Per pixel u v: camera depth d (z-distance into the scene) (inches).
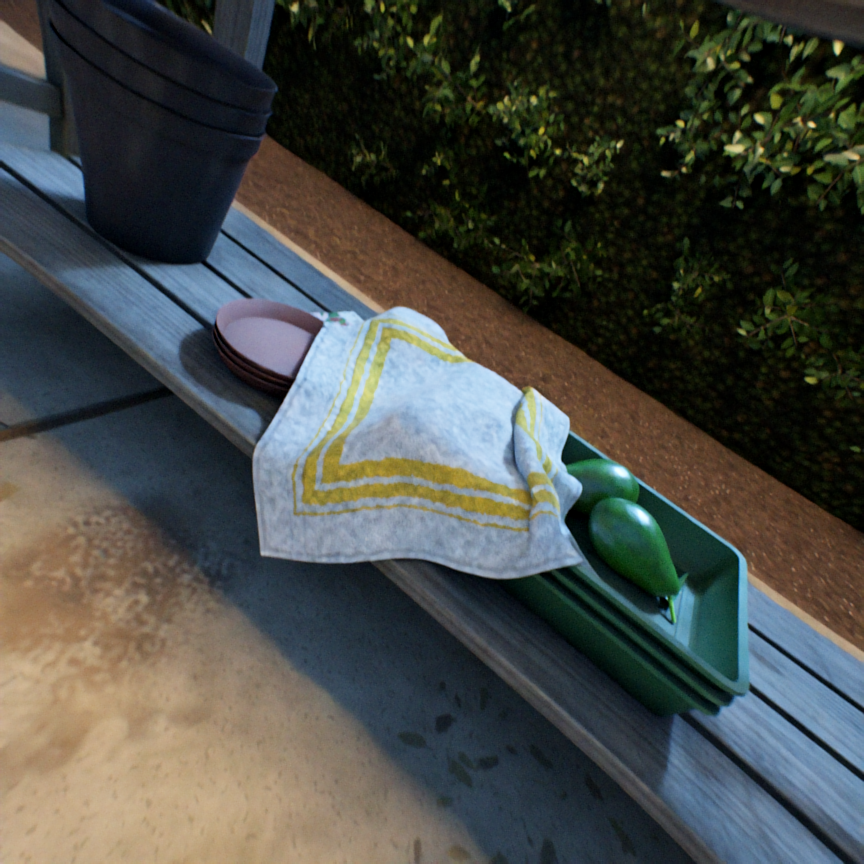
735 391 70.85
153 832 19.00
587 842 24.87
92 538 25.25
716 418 73.21
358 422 24.07
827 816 21.34
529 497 21.09
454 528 20.93
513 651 20.15
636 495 25.79
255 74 30.81
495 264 80.96
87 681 21.08
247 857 19.43
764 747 22.28
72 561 24.12
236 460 32.82
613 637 19.84
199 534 27.85
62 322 35.60
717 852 18.06
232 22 37.16
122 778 19.60
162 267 30.03
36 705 20.21
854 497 69.01
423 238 85.67
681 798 18.75
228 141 27.31
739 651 20.20
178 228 29.36
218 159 27.82
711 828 18.52
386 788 22.67
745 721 22.86
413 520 21.38
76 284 25.61
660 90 64.52
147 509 27.57
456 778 24.21
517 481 21.70
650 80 64.78
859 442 66.63
